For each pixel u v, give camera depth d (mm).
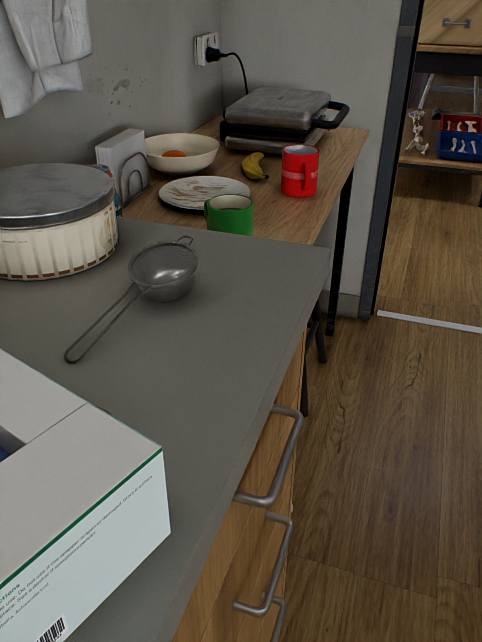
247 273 630
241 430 426
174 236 709
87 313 560
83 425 323
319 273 631
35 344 516
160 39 1439
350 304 2177
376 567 1320
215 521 376
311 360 1979
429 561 1334
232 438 419
